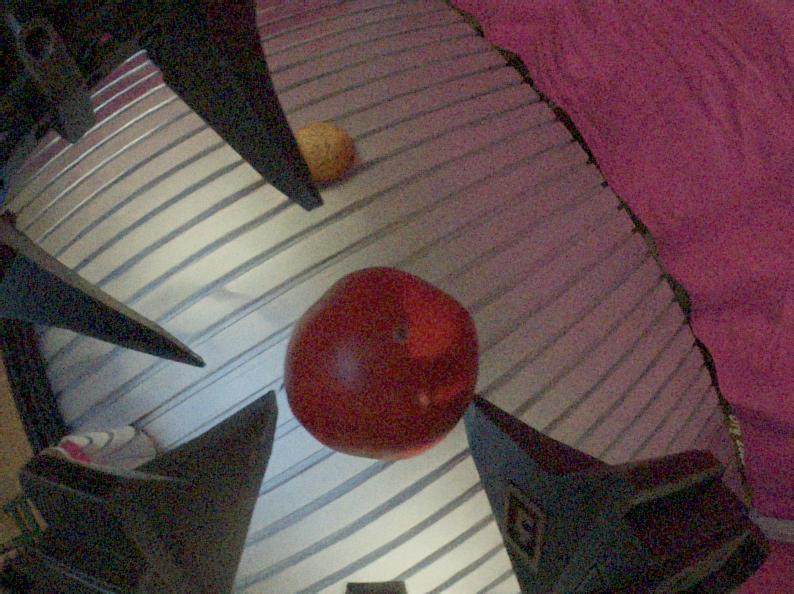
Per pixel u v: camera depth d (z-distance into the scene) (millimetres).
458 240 386
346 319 89
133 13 63
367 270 103
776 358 314
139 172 338
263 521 293
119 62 66
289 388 95
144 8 64
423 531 318
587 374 382
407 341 88
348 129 393
